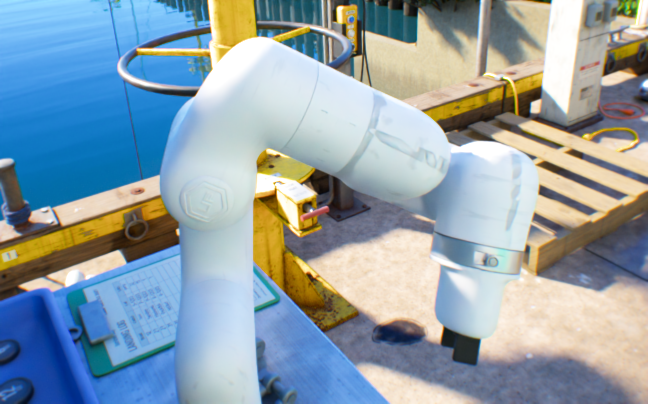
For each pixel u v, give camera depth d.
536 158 3.306
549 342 2.064
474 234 0.490
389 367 2.006
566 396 1.856
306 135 0.446
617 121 3.685
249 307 0.618
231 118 0.437
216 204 0.459
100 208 2.498
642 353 1.994
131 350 0.925
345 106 0.449
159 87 1.626
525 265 2.437
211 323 0.565
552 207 2.587
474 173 0.494
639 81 4.283
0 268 2.305
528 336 2.096
